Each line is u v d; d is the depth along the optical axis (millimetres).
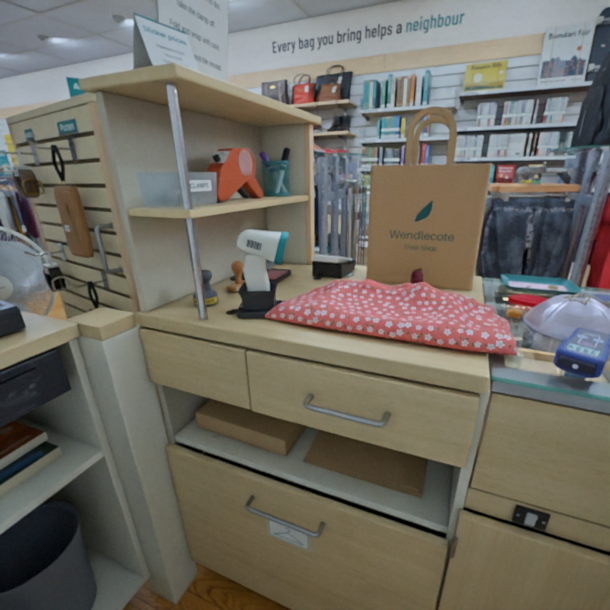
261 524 844
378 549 713
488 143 3313
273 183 1002
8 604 743
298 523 786
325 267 996
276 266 1136
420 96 3205
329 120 3802
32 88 5327
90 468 880
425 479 756
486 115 3091
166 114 732
